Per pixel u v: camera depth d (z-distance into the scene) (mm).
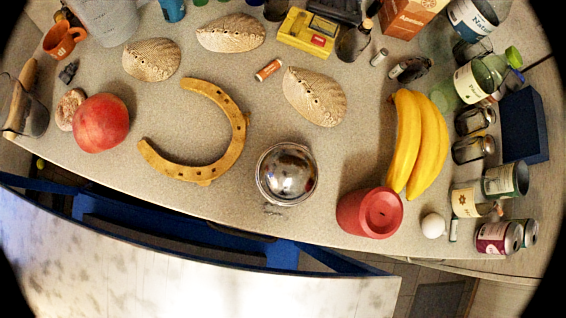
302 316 337
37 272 271
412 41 482
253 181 379
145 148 348
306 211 382
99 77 371
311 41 409
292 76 401
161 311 308
